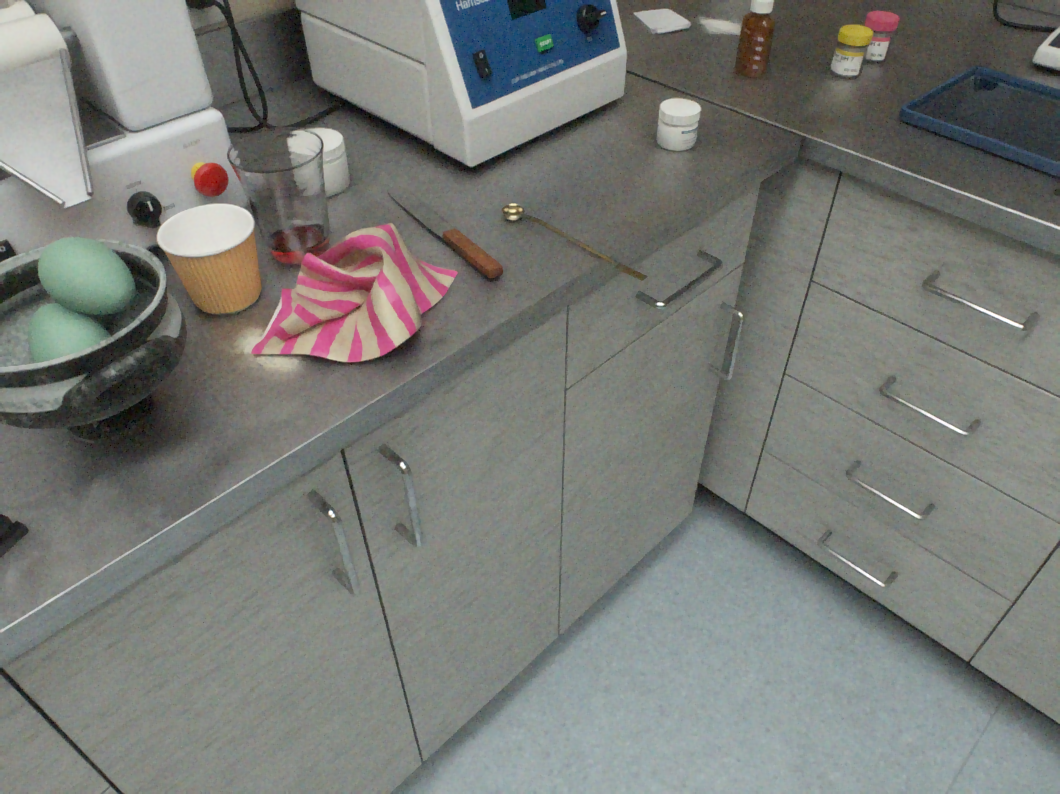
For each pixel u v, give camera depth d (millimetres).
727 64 1248
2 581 584
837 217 1134
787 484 1485
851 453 1336
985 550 1240
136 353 584
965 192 968
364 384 732
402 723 1144
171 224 784
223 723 836
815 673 1481
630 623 1557
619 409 1144
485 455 945
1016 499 1160
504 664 1309
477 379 857
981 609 1304
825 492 1425
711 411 1416
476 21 939
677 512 1558
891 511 1337
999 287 1019
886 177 1027
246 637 793
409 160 1034
